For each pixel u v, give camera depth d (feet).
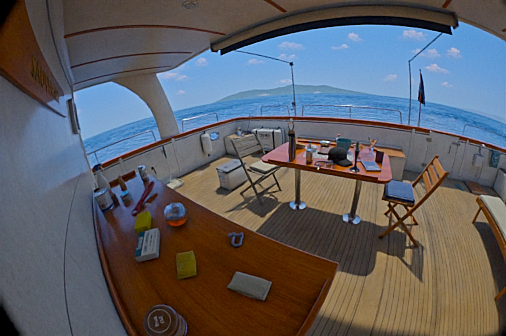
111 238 1.828
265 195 8.091
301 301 1.123
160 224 2.213
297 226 5.915
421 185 6.603
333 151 4.849
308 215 6.393
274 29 4.112
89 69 3.140
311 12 3.064
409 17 1.916
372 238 4.665
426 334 1.159
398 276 3.078
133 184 3.633
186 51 5.458
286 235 5.572
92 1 0.826
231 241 1.893
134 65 4.946
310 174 9.568
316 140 10.732
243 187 9.012
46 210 0.535
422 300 2.060
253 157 13.128
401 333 1.598
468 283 1.415
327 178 8.902
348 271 3.807
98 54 2.646
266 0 2.663
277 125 12.947
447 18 1.089
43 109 0.749
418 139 7.256
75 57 1.984
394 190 4.277
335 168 4.543
